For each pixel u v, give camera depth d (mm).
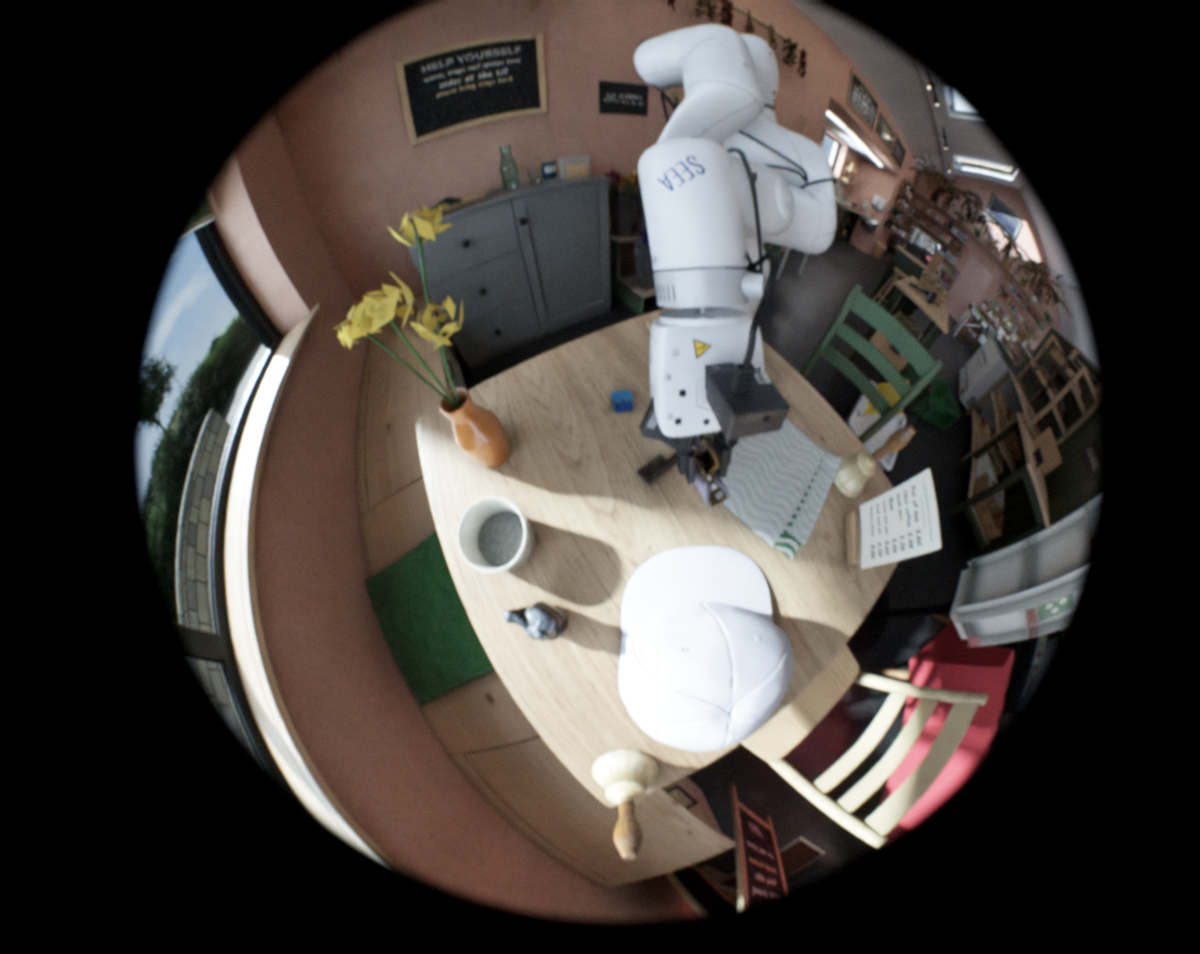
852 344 635
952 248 2069
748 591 282
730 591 283
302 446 430
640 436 400
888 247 3885
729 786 435
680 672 171
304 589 265
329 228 541
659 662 185
